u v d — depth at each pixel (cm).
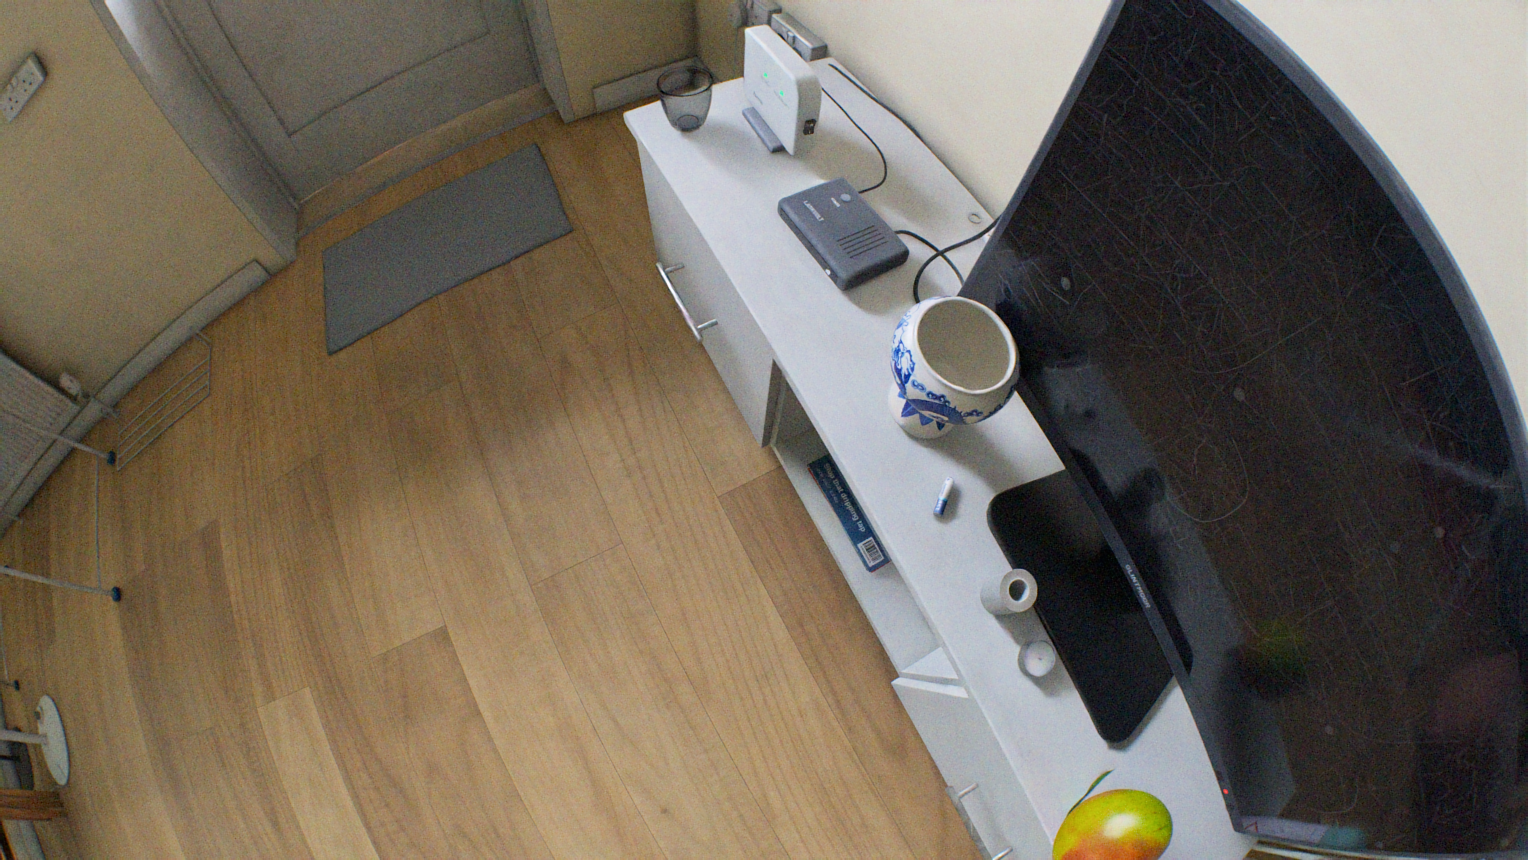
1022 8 49.3
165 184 78.5
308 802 78.4
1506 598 9.6
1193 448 36.2
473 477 105.3
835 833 83.9
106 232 72.4
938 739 75.3
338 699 87.6
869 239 66.6
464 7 113.9
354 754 83.9
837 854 82.4
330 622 93.1
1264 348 26.9
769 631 97.0
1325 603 25.9
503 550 100.5
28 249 52.2
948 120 72.4
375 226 128.1
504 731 88.6
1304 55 23.6
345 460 105.5
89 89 43.6
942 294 67.9
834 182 70.0
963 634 53.6
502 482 105.2
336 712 86.6
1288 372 25.5
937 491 58.9
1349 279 18.9
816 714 91.9
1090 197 36.0
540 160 135.4
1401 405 17.5
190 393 110.3
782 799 86.2
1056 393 50.2
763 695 93.0
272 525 99.3
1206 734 41.8
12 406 65.7
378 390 111.5
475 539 101.0
